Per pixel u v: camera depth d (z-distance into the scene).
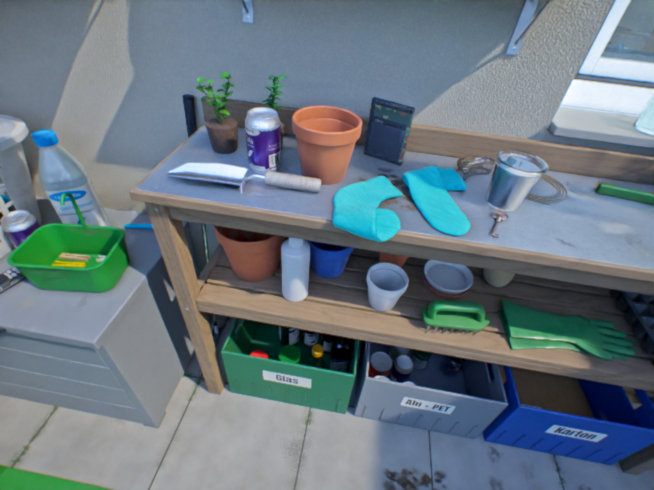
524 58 0.696
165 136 0.940
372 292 0.821
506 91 0.740
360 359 1.262
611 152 0.760
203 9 0.727
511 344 0.804
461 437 1.121
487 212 0.651
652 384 0.782
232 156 0.738
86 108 0.922
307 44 0.740
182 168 0.658
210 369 1.051
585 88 0.826
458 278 0.929
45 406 1.095
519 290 0.948
